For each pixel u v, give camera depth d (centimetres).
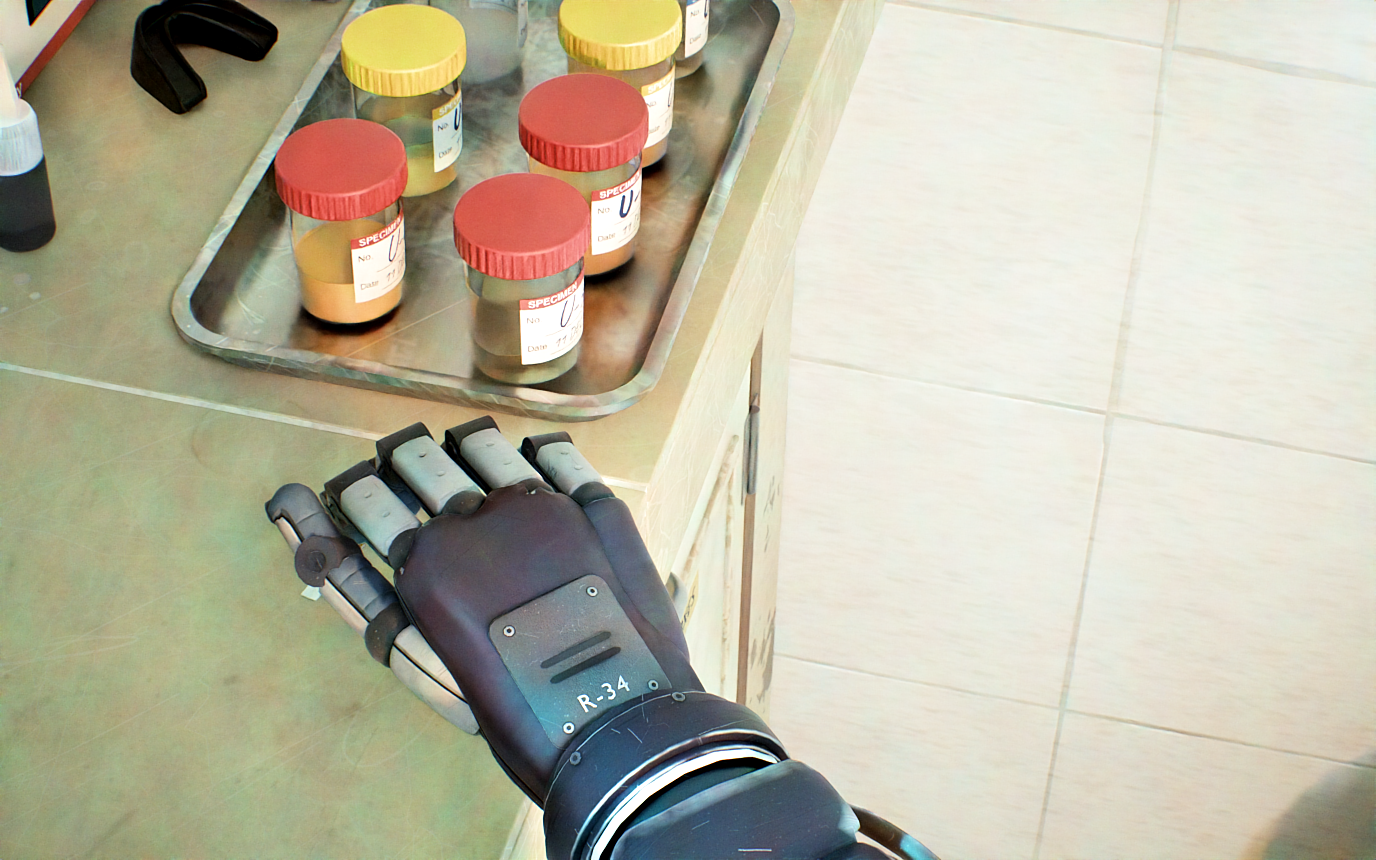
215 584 87.7
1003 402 151.8
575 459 72.9
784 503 161.4
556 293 92.0
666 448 93.4
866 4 121.4
